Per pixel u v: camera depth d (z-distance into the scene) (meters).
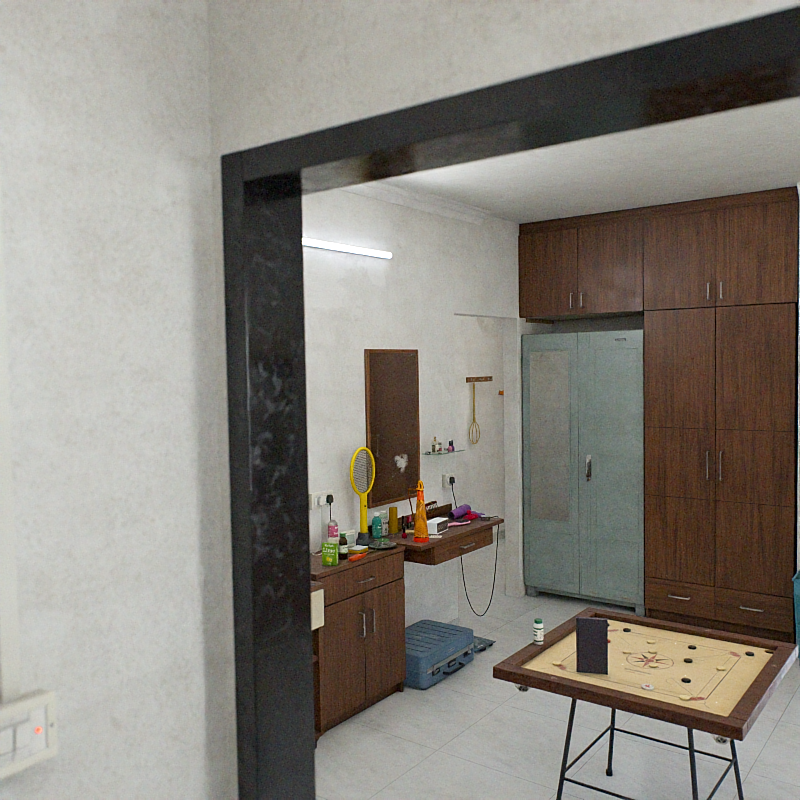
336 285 4.231
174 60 1.211
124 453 1.151
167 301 1.207
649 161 4.099
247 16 1.205
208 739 1.283
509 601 5.860
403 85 1.037
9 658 1.008
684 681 2.755
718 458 5.050
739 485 4.981
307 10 1.131
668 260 5.181
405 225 4.720
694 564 5.173
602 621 2.834
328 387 4.191
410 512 4.802
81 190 1.091
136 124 1.159
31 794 1.046
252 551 1.247
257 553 1.255
